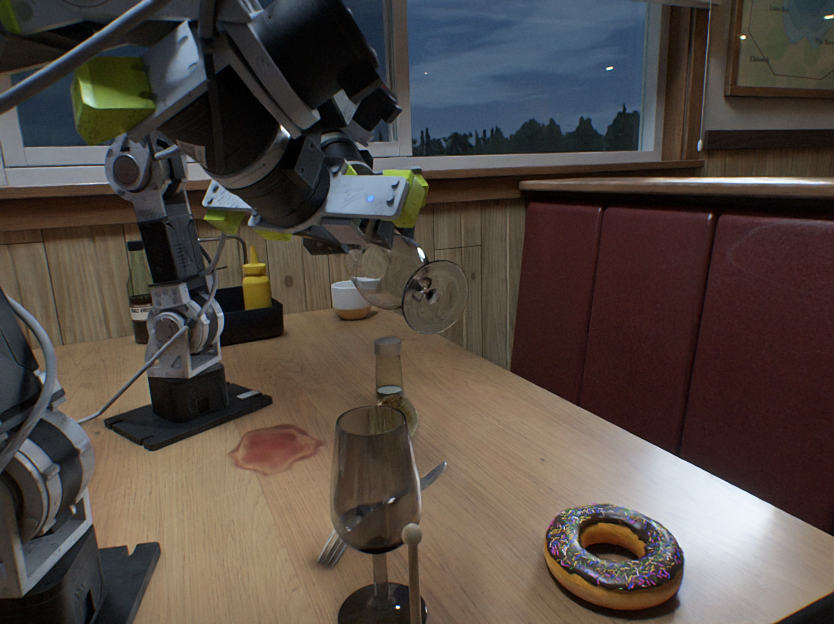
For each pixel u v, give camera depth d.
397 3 1.399
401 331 1.169
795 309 0.919
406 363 0.976
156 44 0.309
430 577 0.464
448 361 0.978
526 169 1.525
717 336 1.043
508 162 1.613
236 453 0.682
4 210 1.073
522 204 1.575
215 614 0.433
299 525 0.538
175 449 0.698
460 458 0.651
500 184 1.518
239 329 1.114
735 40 1.761
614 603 0.413
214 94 0.286
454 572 0.469
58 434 0.383
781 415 0.942
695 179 1.176
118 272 1.186
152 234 0.710
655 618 0.414
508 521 0.533
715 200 1.110
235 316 1.105
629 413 1.234
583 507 0.497
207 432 0.741
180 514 0.563
